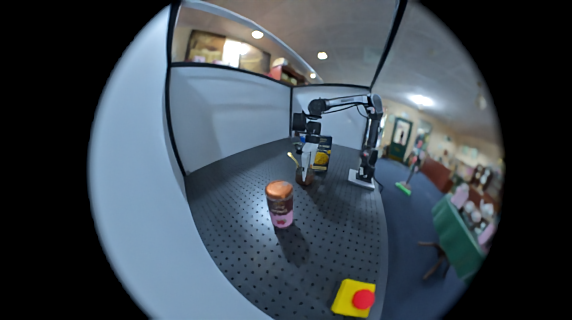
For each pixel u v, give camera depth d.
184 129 0.380
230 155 0.796
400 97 1.875
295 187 0.444
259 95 0.839
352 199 0.373
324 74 2.256
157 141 0.112
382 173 2.292
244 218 0.280
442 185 1.118
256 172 0.547
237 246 0.192
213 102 0.496
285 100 1.207
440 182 1.242
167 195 0.111
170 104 0.222
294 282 0.130
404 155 3.095
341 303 0.060
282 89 1.075
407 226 0.786
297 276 0.144
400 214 1.017
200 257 0.096
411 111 2.131
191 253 0.079
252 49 0.873
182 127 0.362
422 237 0.516
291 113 1.388
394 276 0.328
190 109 0.366
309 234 0.249
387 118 3.028
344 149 1.064
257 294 0.095
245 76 0.605
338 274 0.140
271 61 1.354
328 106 0.316
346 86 0.861
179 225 0.103
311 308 0.075
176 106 0.266
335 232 0.250
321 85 0.995
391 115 2.846
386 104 2.771
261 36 0.656
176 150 0.353
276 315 0.058
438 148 1.668
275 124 1.213
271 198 0.202
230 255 0.164
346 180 0.501
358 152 1.011
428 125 1.772
